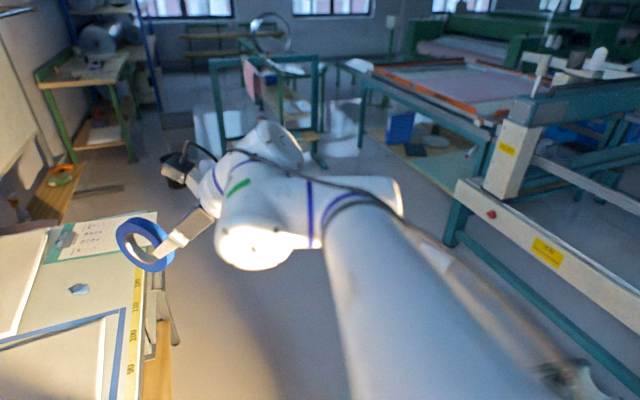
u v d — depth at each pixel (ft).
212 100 17.552
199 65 23.197
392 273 0.706
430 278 0.675
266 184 1.479
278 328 6.100
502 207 6.314
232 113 15.885
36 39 10.433
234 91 19.021
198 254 7.714
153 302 3.850
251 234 1.355
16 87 7.636
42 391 2.573
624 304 4.661
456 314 0.555
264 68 24.085
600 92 5.926
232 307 6.478
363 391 0.551
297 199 1.434
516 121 5.727
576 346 5.874
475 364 0.446
